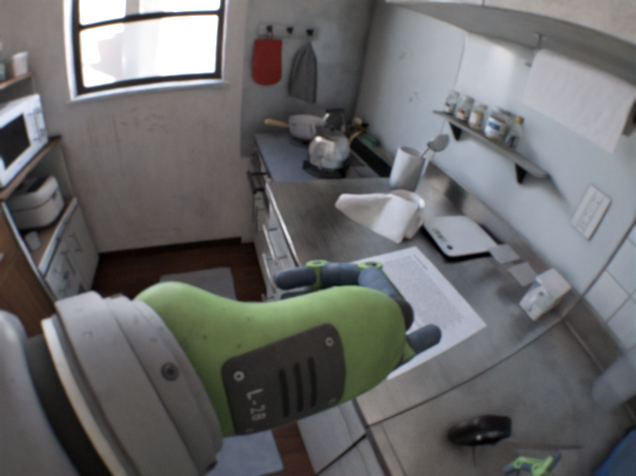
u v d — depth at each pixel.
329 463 0.682
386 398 0.431
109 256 1.647
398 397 0.433
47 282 0.936
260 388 0.076
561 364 0.484
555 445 0.303
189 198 1.632
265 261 0.958
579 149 0.525
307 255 0.684
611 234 0.468
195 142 1.441
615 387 0.410
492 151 0.809
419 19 0.968
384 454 0.352
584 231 0.540
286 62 1.327
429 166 1.086
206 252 1.850
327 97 1.519
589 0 0.200
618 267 0.450
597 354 0.481
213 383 0.071
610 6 0.174
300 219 0.792
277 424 0.085
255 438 1.019
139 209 1.551
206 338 0.073
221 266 1.774
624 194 0.423
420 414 0.409
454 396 0.436
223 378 0.071
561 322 0.587
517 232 0.752
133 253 1.705
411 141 1.194
